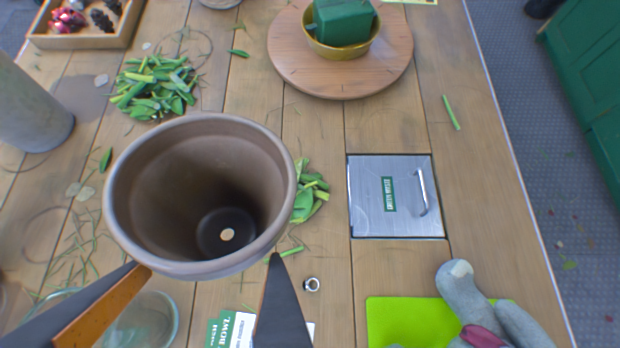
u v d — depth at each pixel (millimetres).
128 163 178
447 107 586
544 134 1591
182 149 209
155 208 199
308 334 108
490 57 1827
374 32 609
